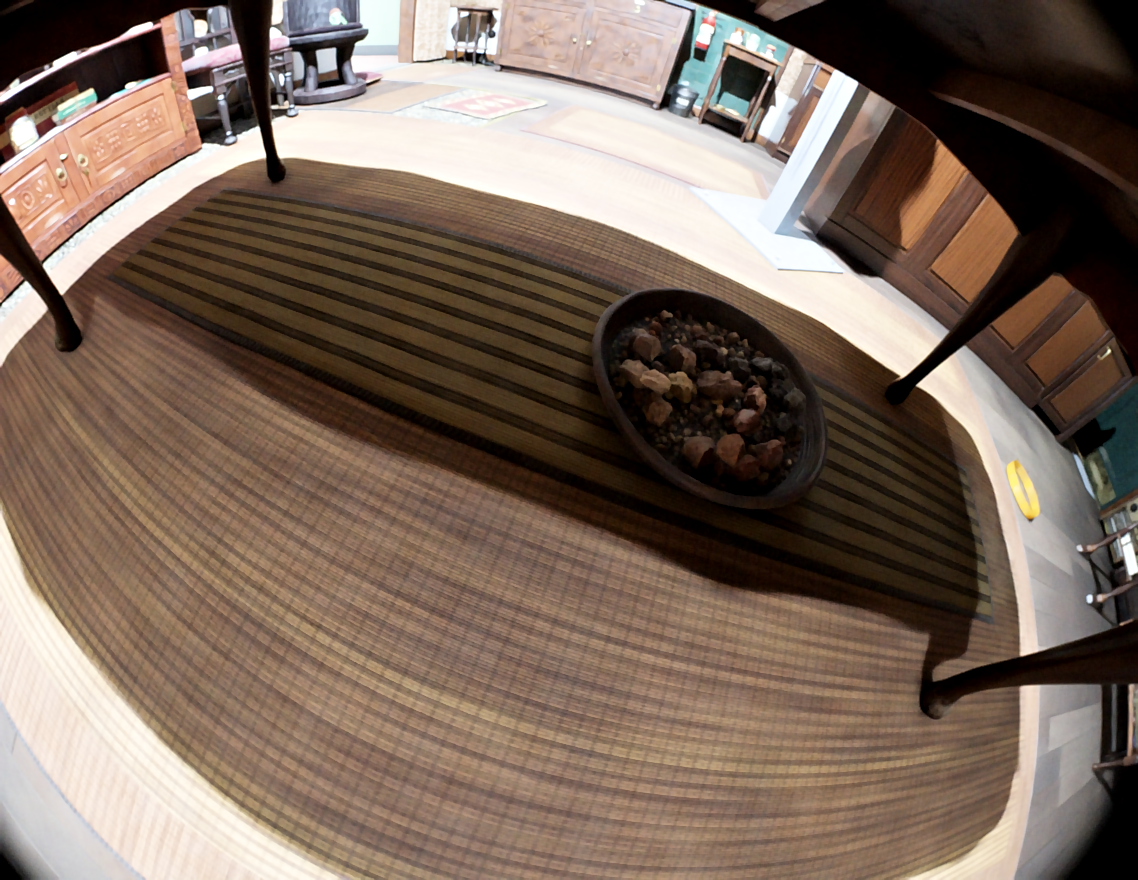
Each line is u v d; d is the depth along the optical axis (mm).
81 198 650
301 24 1200
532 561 478
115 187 777
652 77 2123
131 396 465
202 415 485
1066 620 520
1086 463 1383
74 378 443
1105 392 868
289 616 376
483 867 253
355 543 445
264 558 405
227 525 412
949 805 260
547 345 680
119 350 505
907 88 341
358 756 306
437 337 647
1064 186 220
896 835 251
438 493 504
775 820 302
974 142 324
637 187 1200
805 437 624
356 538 449
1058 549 713
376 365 594
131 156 777
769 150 2412
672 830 299
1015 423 1124
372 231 798
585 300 769
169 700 266
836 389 793
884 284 1383
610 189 1140
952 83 252
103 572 312
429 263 757
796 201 1102
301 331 605
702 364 669
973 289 1172
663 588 484
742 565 518
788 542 547
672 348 644
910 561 562
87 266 611
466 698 372
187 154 1035
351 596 409
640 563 499
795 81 2018
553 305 743
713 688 413
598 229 960
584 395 633
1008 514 724
